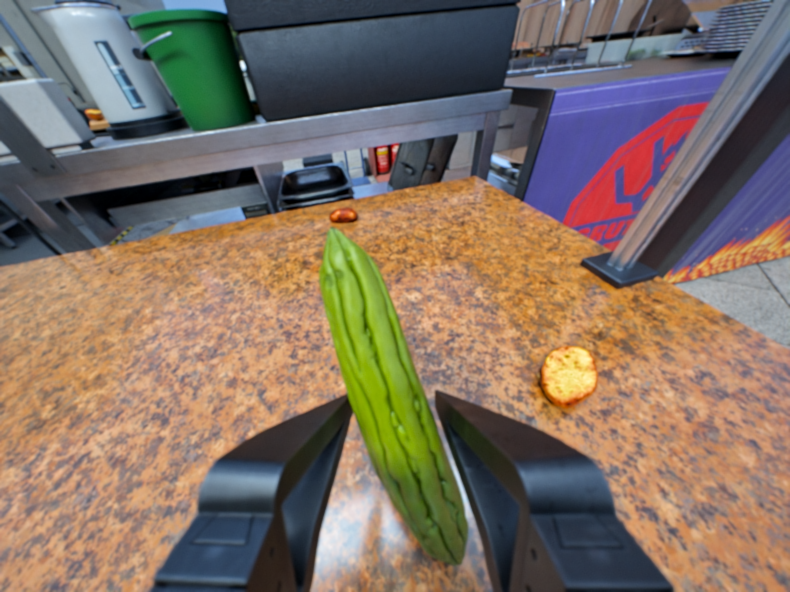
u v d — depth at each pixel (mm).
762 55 190
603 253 355
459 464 101
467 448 103
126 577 167
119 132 573
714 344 251
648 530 161
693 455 187
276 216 582
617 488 178
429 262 397
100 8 485
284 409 243
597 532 52
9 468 224
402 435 106
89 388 280
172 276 435
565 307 304
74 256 527
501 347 272
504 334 284
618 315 289
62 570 172
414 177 899
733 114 213
